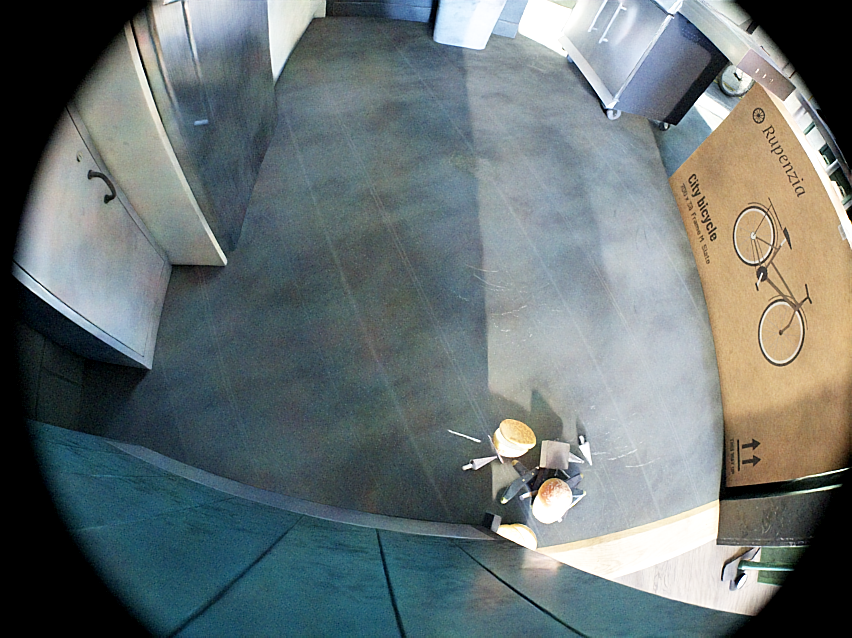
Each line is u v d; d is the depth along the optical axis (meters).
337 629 0.196
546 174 1.351
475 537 0.693
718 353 1.230
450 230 1.180
